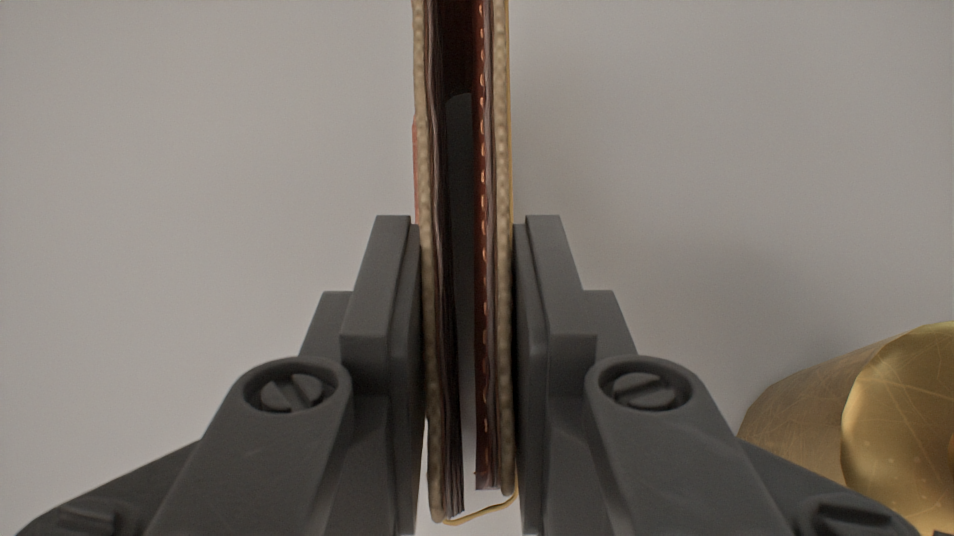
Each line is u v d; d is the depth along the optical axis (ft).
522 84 0.702
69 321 0.646
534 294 0.304
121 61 0.713
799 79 0.699
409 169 0.680
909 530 0.217
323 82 0.705
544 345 0.275
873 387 0.427
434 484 0.323
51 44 0.719
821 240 0.657
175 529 0.192
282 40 0.718
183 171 0.682
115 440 0.619
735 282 0.648
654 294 0.646
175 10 0.728
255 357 0.636
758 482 0.208
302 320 0.644
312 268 0.656
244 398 0.251
